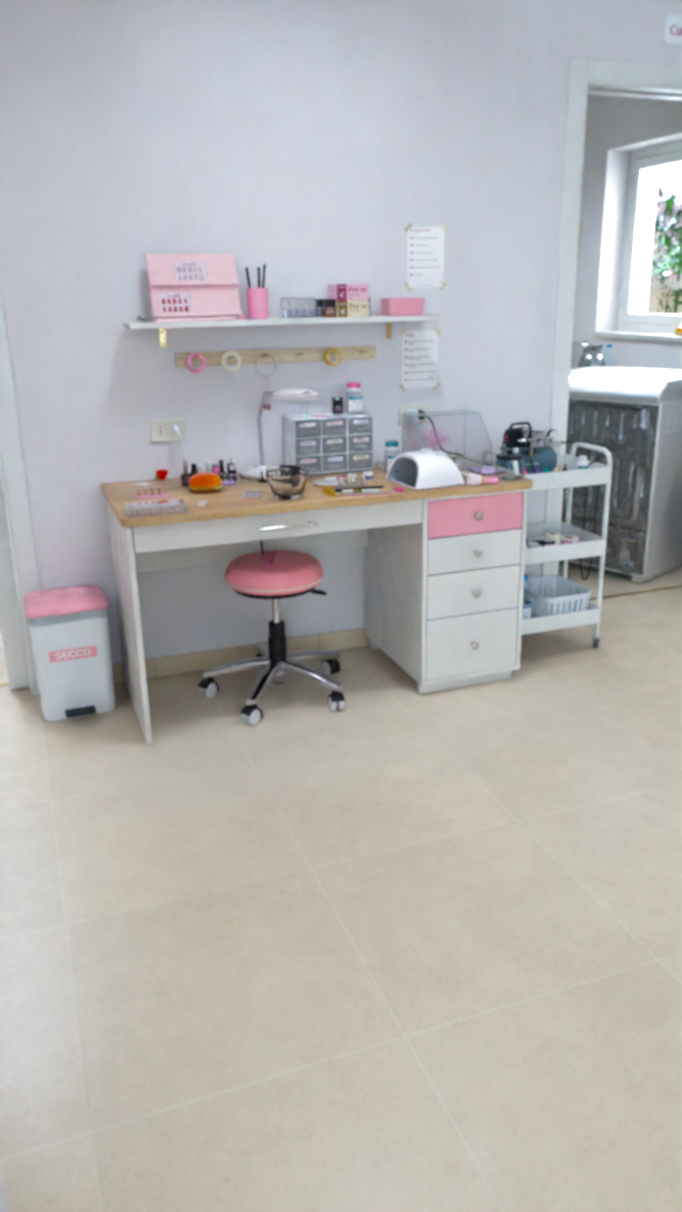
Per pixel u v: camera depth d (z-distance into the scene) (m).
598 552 3.542
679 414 4.358
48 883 2.299
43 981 1.972
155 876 2.320
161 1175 1.534
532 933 2.094
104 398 3.158
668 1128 1.605
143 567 3.329
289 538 3.493
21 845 2.460
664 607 4.198
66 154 2.897
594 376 4.512
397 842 2.447
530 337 3.651
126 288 3.077
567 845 2.422
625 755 2.881
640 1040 1.793
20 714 3.228
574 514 4.696
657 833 2.469
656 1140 1.583
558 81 3.378
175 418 3.262
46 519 3.212
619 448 4.439
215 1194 1.500
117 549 3.076
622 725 3.078
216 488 3.050
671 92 3.590
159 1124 1.628
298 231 3.216
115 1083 1.714
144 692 2.926
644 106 5.452
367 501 2.964
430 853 2.397
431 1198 1.488
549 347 3.694
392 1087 1.696
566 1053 1.765
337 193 3.223
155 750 2.959
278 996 1.919
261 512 2.850
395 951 2.044
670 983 1.938
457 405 3.629
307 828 2.517
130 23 2.851
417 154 3.279
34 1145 1.592
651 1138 1.587
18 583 3.237
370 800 2.650
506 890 2.245
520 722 3.110
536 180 3.463
